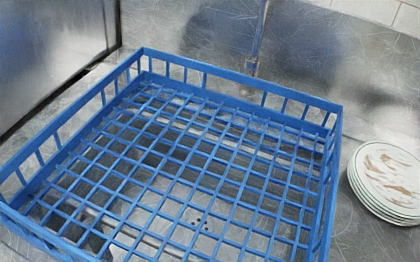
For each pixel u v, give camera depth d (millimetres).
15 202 470
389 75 661
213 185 863
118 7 845
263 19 647
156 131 817
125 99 717
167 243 470
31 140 473
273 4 671
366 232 516
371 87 699
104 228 755
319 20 652
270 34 721
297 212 777
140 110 692
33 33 593
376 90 698
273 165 607
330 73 722
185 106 718
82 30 743
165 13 792
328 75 727
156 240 477
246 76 675
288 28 694
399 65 636
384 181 570
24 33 570
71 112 552
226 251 744
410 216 495
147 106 705
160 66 843
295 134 690
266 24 709
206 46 811
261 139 659
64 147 564
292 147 683
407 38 592
